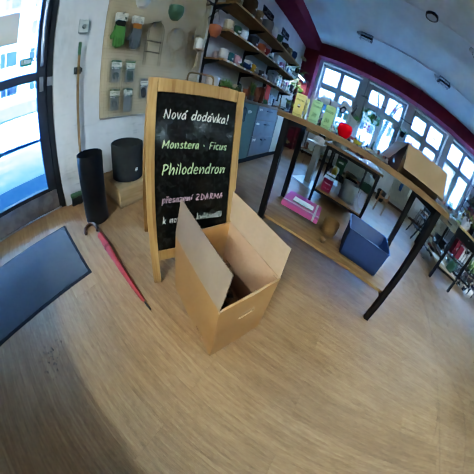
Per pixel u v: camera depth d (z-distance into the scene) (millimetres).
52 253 908
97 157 1024
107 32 844
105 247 1074
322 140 2768
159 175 863
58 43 589
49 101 777
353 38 2573
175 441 535
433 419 633
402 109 3505
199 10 1353
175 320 934
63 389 480
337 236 1526
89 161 980
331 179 2427
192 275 787
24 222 925
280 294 1252
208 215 1103
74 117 1012
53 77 699
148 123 732
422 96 2735
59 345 596
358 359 984
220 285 623
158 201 909
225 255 1170
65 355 583
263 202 1373
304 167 4004
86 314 770
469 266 2760
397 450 540
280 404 744
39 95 683
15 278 657
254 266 964
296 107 1044
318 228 1529
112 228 1264
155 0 962
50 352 549
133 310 893
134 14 917
